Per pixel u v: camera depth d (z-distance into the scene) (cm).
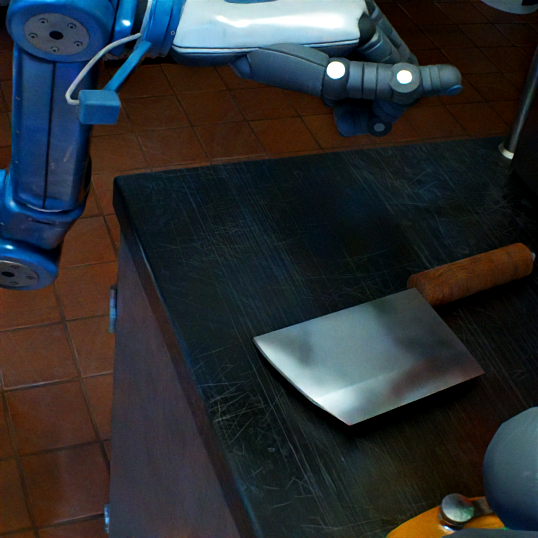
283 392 76.4
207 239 88.6
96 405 185.2
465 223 96.0
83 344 196.3
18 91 73.9
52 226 95.0
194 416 77.4
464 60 310.2
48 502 167.4
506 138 106.1
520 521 12.3
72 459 175.0
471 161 104.4
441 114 282.5
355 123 72.8
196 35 66.8
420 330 80.9
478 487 71.9
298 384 74.6
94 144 247.0
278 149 256.7
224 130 259.5
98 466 174.8
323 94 68.0
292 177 97.4
